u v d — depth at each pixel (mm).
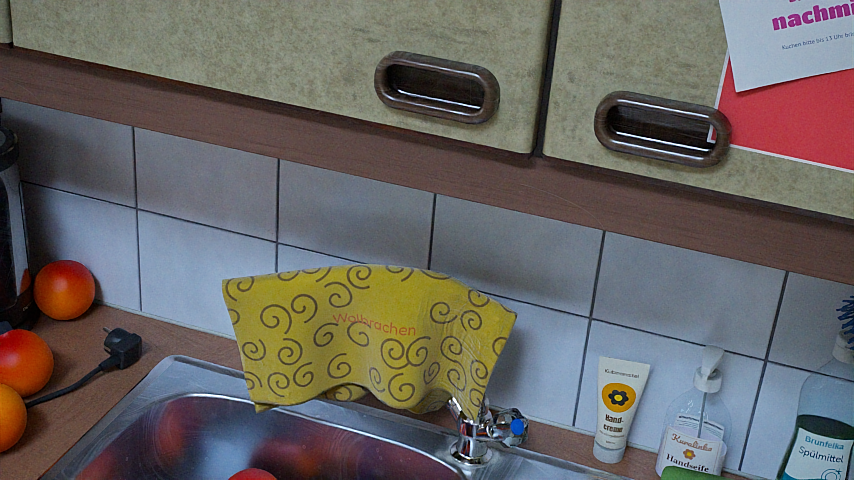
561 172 988
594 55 913
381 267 1305
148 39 1043
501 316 1313
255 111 1064
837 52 849
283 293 1301
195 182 1518
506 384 1486
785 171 900
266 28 999
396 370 1324
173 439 1497
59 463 1344
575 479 1391
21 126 1576
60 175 1588
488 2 924
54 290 1566
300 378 1343
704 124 921
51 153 1577
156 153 1520
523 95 946
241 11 1000
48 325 1599
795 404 1363
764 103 884
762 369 1361
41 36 1080
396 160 1036
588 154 948
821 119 874
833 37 845
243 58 1018
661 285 1357
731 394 1385
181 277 1591
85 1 1048
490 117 955
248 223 1517
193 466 1524
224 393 1489
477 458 1398
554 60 930
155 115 1102
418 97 993
